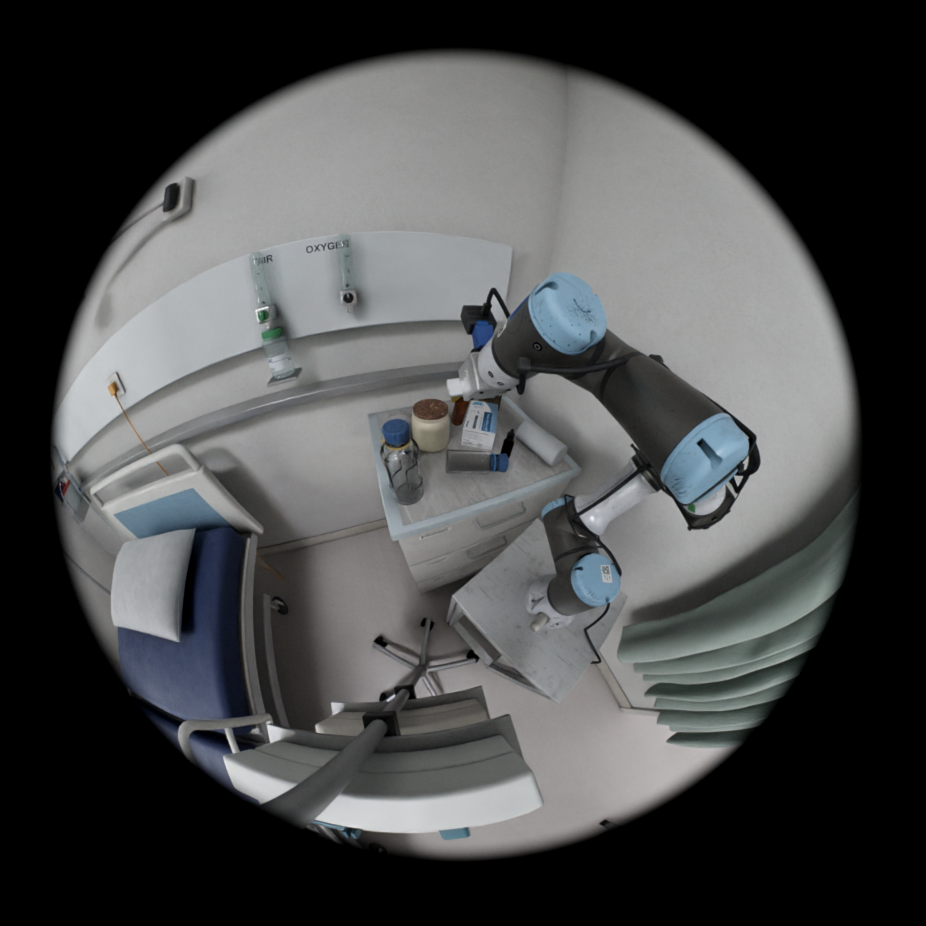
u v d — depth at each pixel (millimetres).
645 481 268
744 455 67
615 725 477
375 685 704
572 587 295
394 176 310
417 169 310
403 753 137
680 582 434
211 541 504
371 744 116
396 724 188
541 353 157
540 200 448
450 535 605
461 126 214
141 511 346
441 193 383
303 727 439
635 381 128
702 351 313
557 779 296
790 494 144
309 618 886
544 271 655
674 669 282
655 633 402
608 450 667
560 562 347
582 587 276
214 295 283
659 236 272
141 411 312
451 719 255
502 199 431
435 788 65
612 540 700
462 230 484
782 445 165
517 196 429
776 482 183
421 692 707
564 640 361
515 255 586
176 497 435
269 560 1070
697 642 231
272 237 303
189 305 252
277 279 353
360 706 318
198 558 442
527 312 140
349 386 627
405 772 94
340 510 1108
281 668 643
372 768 93
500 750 127
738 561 265
